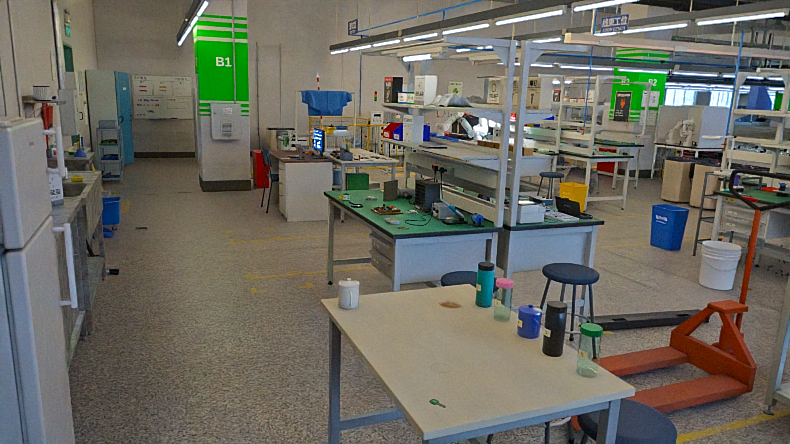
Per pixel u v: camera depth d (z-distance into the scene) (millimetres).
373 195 4551
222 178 8890
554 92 8901
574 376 1777
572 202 3925
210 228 6567
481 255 3670
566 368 1828
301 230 6609
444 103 3694
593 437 2022
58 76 6897
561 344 1899
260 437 2663
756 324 4223
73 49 8448
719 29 19063
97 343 3572
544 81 3550
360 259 4854
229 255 5535
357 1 13683
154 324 3883
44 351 1938
